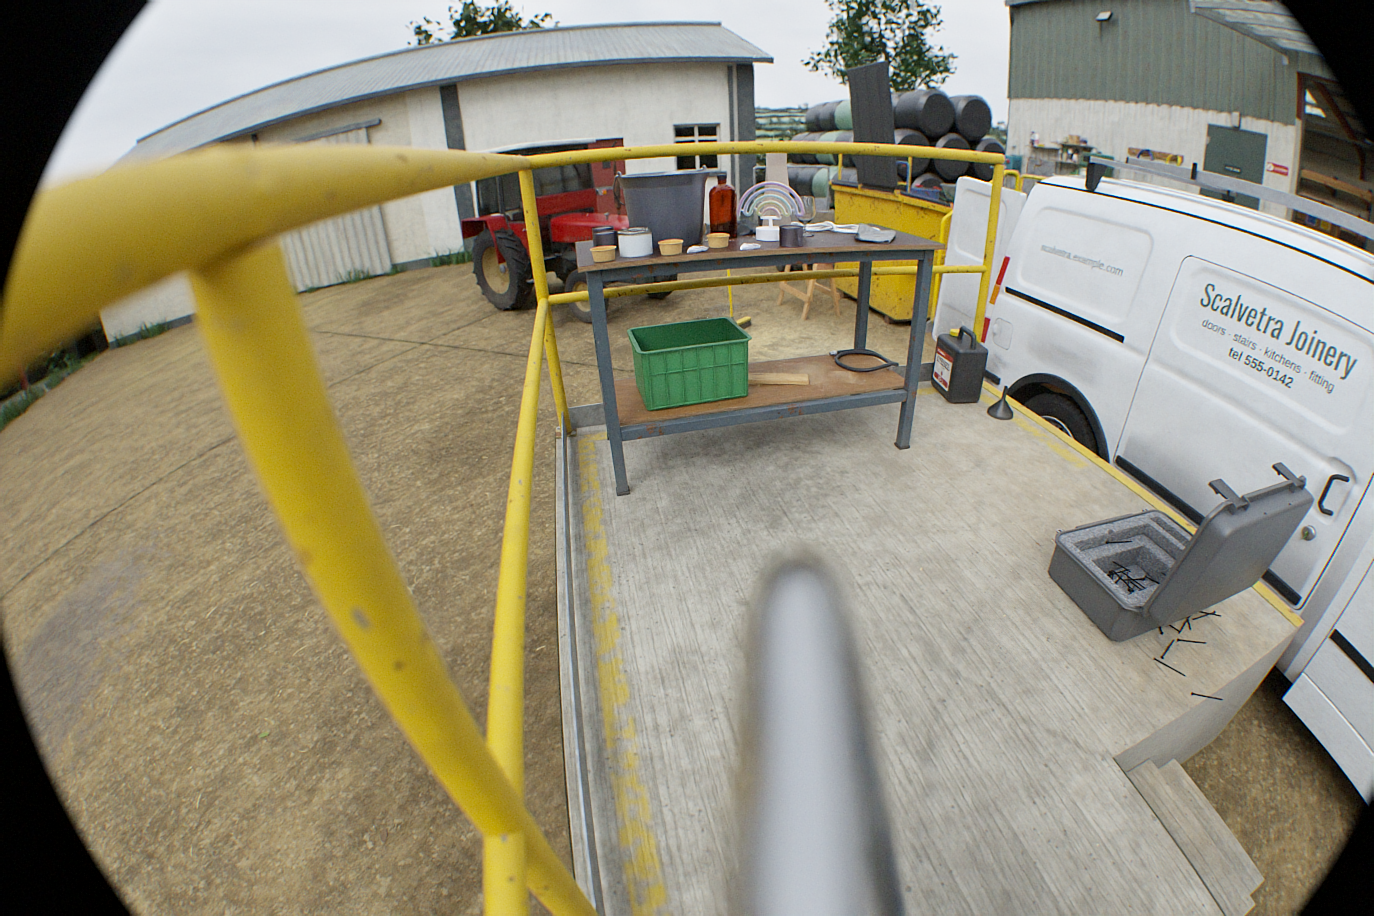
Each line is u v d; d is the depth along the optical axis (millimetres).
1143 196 1909
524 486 914
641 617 1451
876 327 5507
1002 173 2193
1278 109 3788
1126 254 1994
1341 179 6262
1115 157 6539
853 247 1661
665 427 1859
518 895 381
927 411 2441
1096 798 917
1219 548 913
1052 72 7074
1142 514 1513
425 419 4025
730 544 1700
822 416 2423
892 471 2022
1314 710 1218
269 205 187
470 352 5335
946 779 1013
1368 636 1022
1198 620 1276
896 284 5248
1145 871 756
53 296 75
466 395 4380
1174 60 4935
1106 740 1028
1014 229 2620
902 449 2153
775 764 75
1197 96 4848
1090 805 907
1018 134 8316
